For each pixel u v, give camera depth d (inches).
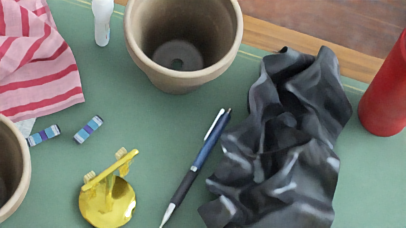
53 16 41.10
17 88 39.39
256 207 38.19
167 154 39.31
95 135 39.32
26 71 39.81
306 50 41.62
